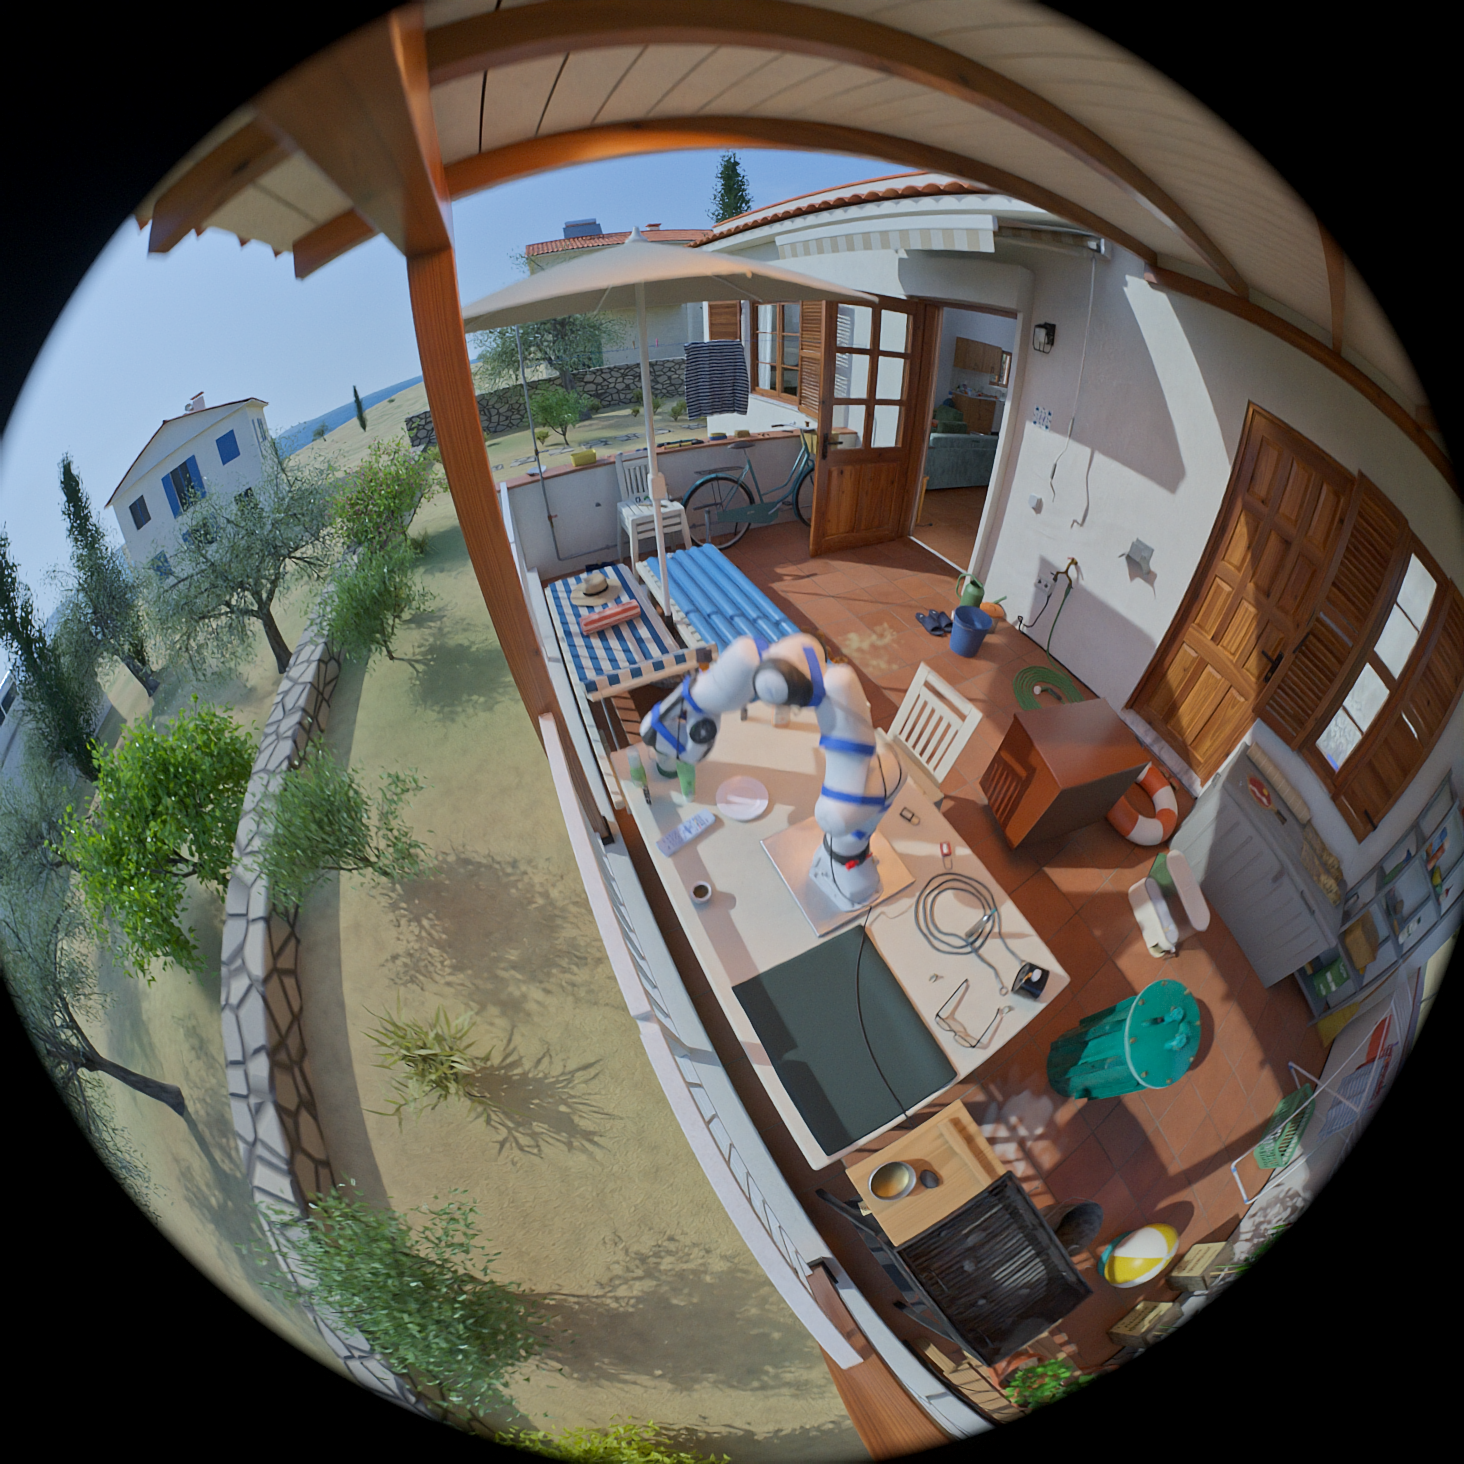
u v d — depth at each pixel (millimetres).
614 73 245
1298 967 855
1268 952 1099
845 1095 838
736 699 1053
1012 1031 891
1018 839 1818
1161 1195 557
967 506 5103
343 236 397
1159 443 1667
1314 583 1025
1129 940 1567
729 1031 1545
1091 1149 919
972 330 7145
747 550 4118
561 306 1900
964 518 4810
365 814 1609
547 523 3580
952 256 2201
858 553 4081
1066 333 1846
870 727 863
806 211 2825
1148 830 1834
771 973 1072
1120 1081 867
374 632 2876
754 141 564
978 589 3257
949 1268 452
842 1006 1001
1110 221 790
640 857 2096
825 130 557
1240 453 1211
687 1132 642
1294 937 936
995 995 970
